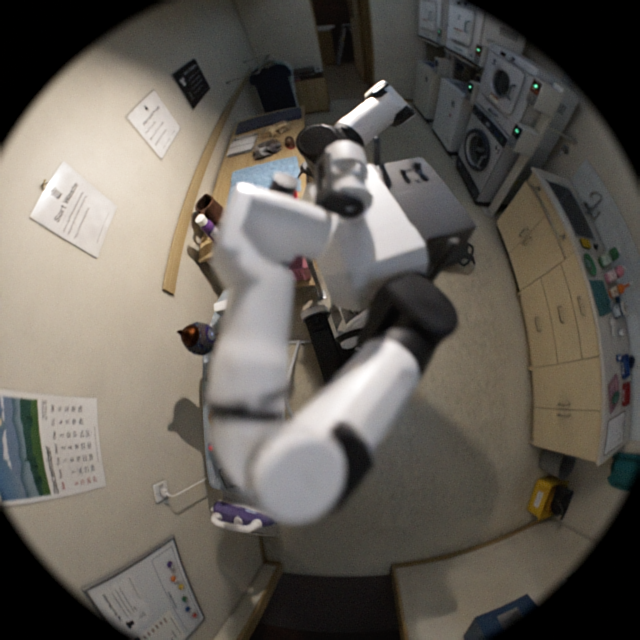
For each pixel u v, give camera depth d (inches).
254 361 7.09
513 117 30.64
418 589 32.79
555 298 40.66
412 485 54.84
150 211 30.54
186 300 42.10
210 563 30.34
